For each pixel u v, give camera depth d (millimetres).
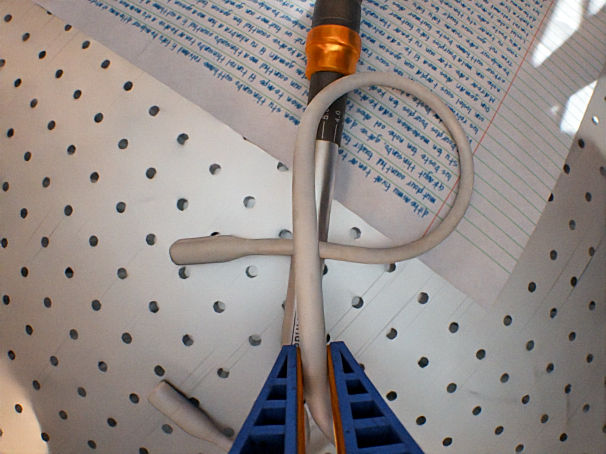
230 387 190
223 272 194
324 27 174
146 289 192
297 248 109
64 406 186
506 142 203
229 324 193
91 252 193
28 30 200
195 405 192
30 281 190
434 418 192
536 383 195
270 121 199
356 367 98
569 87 207
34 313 189
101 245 193
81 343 189
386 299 195
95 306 194
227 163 198
